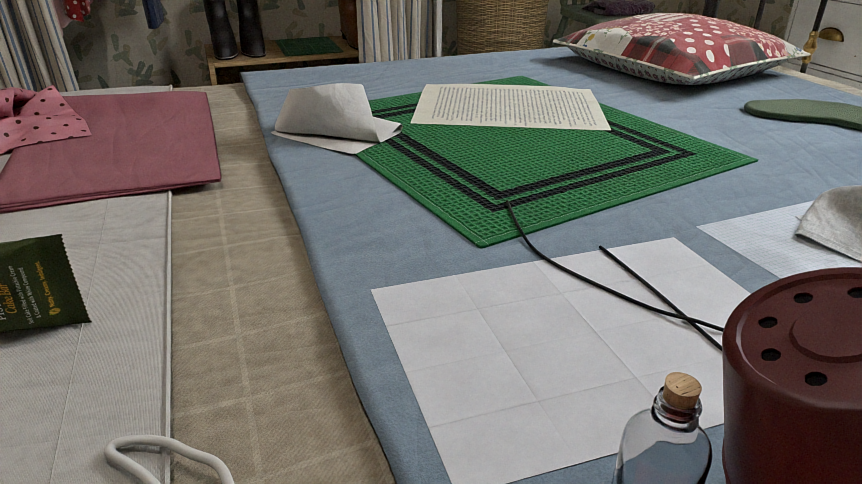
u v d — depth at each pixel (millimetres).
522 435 370
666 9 3121
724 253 561
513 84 1044
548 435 370
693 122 884
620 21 1146
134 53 2380
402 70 1127
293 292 517
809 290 275
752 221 616
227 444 380
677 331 459
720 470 349
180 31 2400
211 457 349
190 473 361
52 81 1811
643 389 405
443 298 494
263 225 620
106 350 439
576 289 507
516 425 377
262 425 393
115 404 394
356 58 2689
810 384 237
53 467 349
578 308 484
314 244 570
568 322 468
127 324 467
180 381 428
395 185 687
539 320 470
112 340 449
